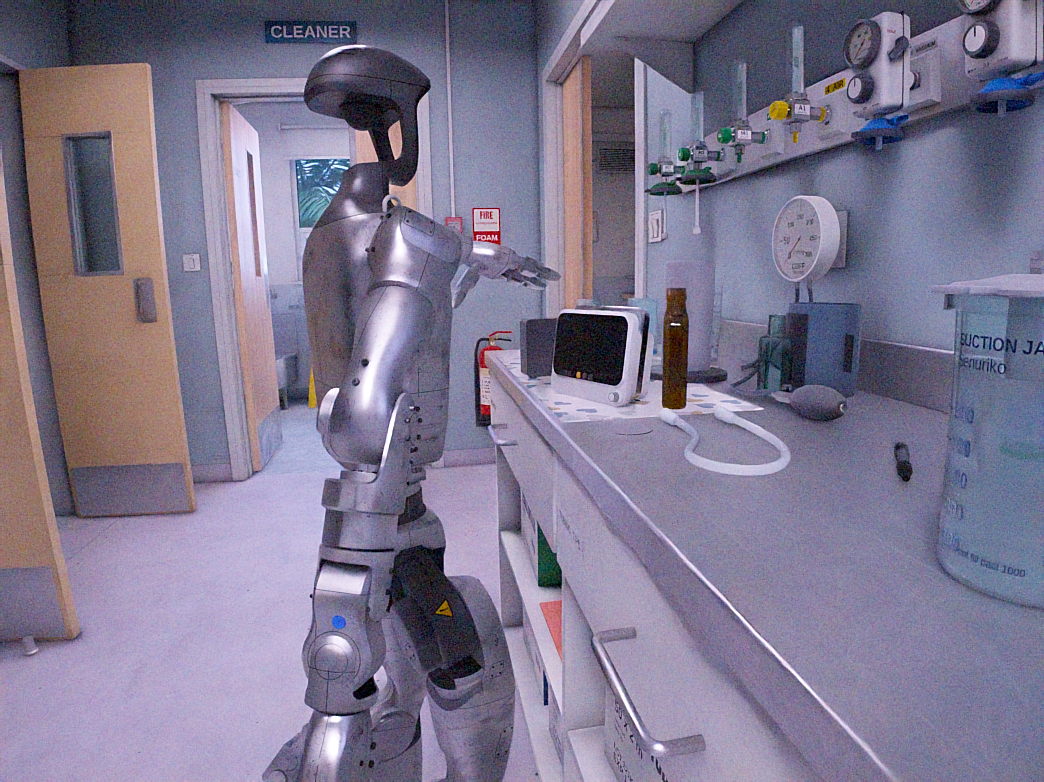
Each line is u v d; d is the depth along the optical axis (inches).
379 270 20.39
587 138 101.93
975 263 26.50
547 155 115.15
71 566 85.27
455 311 127.50
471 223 124.67
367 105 25.06
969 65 21.40
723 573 13.48
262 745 51.24
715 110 50.40
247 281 128.45
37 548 63.53
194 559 88.58
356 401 17.89
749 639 11.21
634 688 19.11
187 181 113.71
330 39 113.02
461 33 117.21
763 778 11.24
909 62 26.10
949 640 10.34
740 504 17.61
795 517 16.48
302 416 187.56
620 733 28.42
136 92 92.89
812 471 20.35
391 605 27.48
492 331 129.63
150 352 100.95
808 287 35.99
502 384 46.13
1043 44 20.72
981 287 10.53
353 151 120.56
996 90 20.35
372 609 17.36
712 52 49.97
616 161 220.40
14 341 59.31
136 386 101.55
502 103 121.16
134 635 67.99
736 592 12.61
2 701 54.72
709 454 22.75
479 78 119.47
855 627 11.03
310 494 117.07
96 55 106.31
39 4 94.31
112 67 91.47
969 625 10.74
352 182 25.29
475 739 26.94
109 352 99.72
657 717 17.09
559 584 49.86
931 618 11.10
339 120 201.81
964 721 8.26
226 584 81.01
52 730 51.36
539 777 47.77
